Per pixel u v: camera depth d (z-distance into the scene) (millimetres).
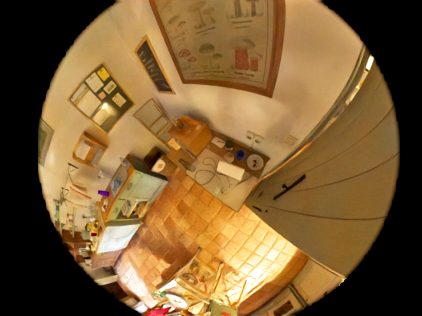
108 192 823
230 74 360
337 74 96
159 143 1655
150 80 826
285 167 605
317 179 203
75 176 387
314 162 267
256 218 1191
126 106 860
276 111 386
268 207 454
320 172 204
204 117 873
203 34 224
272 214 354
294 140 432
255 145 735
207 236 1154
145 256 911
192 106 829
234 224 1204
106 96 567
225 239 1097
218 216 1306
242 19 126
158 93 1020
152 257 920
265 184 904
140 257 876
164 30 224
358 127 80
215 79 431
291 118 356
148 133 1365
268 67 243
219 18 143
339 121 168
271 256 802
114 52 339
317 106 228
